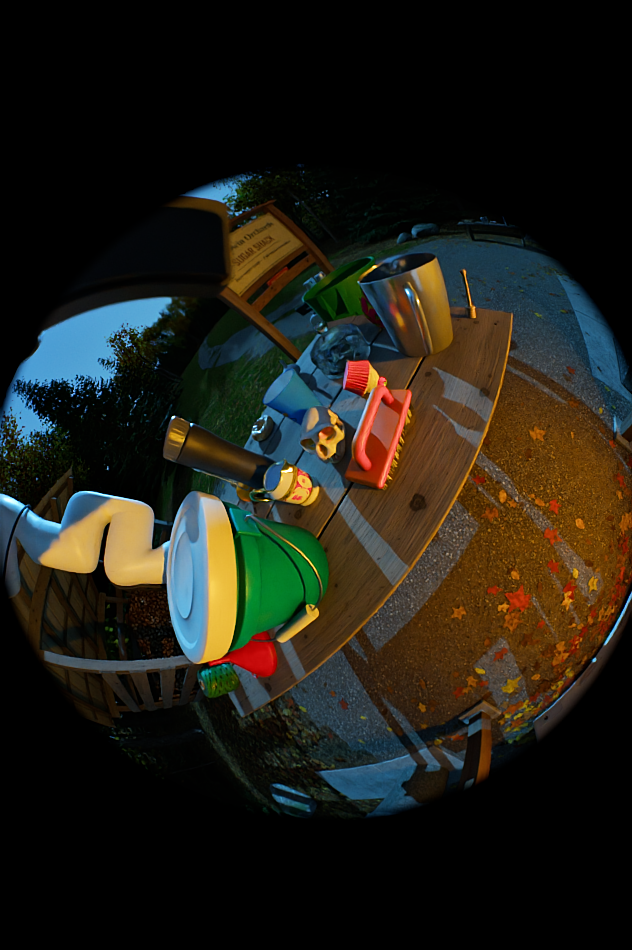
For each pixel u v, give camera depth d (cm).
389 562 22.7
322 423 26.7
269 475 31.6
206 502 16.3
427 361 25.8
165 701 89.6
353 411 33.2
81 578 124.4
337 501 30.3
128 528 22.3
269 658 27.8
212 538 13.6
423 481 22.7
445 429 22.1
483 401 19.1
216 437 27.3
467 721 32.4
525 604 45.8
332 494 31.3
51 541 9.4
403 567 21.4
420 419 24.8
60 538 11.1
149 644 158.5
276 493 27.6
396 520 23.7
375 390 20.7
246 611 13.8
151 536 27.4
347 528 27.9
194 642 12.5
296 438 41.5
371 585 23.2
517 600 49.2
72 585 92.5
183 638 14.5
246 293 87.6
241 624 13.5
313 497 32.5
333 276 91.7
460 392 21.4
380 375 31.4
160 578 24.6
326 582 26.7
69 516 13.7
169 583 20.7
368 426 20.6
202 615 11.3
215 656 11.6
